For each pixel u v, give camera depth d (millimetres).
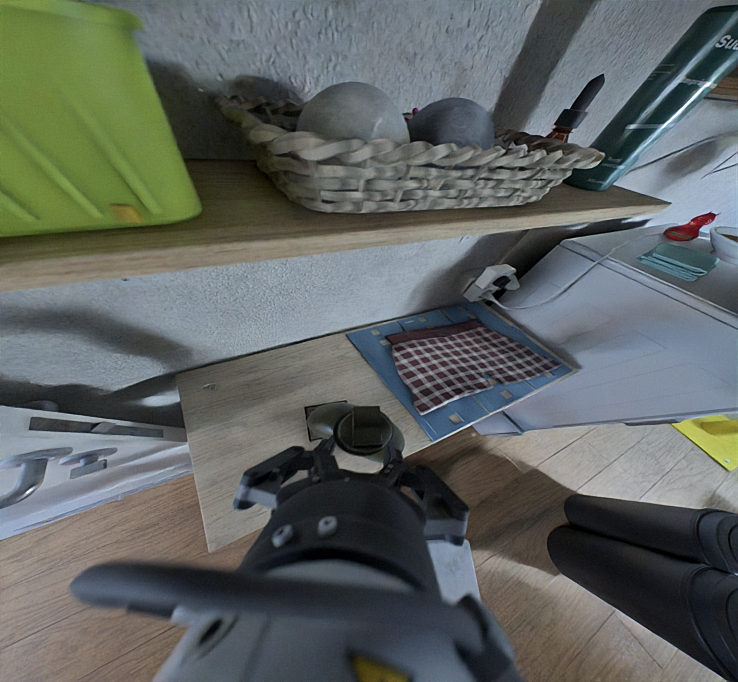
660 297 497
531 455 1286
